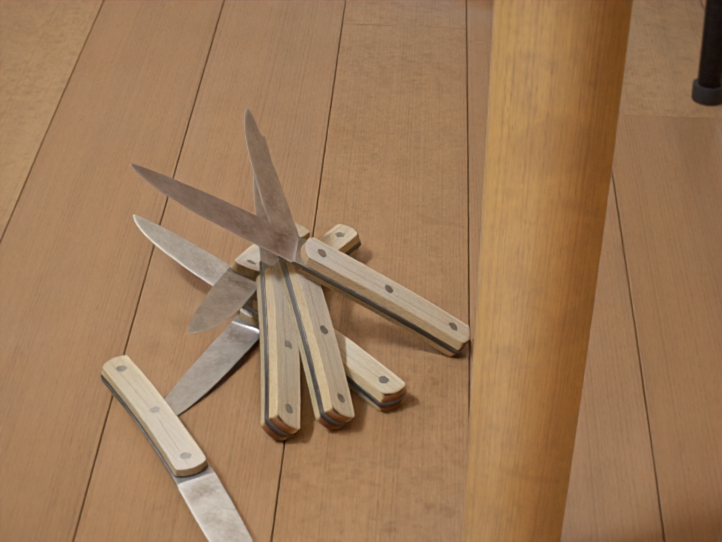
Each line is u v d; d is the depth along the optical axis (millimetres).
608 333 986
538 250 685
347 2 1364
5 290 1011
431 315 955
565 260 687
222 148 1160
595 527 845
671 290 1025
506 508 747
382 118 1200
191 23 1326
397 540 835
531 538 754
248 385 938
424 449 895
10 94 1222
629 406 929
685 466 886
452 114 1207
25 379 938
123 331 978
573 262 687
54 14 1338
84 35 1306
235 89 1233
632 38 1321
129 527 838
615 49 642
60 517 843
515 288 694
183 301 1005
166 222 1078
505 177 670
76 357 956
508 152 665
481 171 1140
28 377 939
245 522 844
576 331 702
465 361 961
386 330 985
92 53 1279
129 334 978
